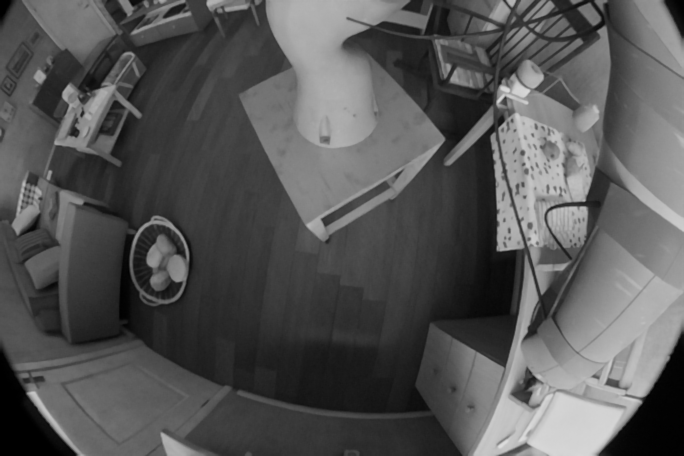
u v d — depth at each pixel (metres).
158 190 1.297
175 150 1.387
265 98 0.653
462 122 1.436
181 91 1.562
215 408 0.663
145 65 1.744
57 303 0.459
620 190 0.055
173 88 1.581
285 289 1.129
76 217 0.650
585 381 0.198
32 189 0.784
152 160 1.369
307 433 0.654
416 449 0.520
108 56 1.721
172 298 1.036
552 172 0.534
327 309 1.097
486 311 1.056
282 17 0.264
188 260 1.127
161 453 0.213
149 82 1.640
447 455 0.427
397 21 1.605
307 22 0.267
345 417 0.830
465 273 1.137
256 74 1.572
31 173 0.776
